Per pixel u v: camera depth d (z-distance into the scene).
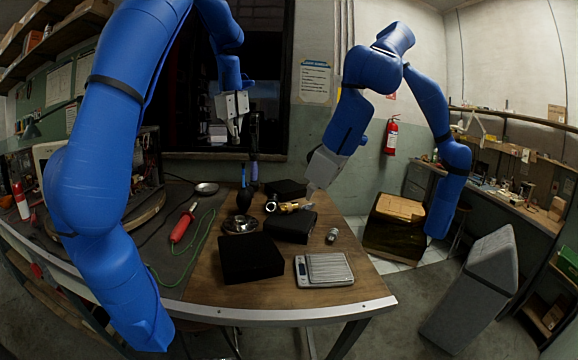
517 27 0.604
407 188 2.276
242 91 0.611
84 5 0.406
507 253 0.460
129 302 0.162
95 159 0.122
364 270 0.432
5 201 0.289
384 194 2.077
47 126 0.764
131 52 0.135
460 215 1.872
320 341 0.913
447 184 0.488
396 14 1.723
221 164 0.972
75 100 0.640
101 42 0.113
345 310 0.317
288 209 0.613
